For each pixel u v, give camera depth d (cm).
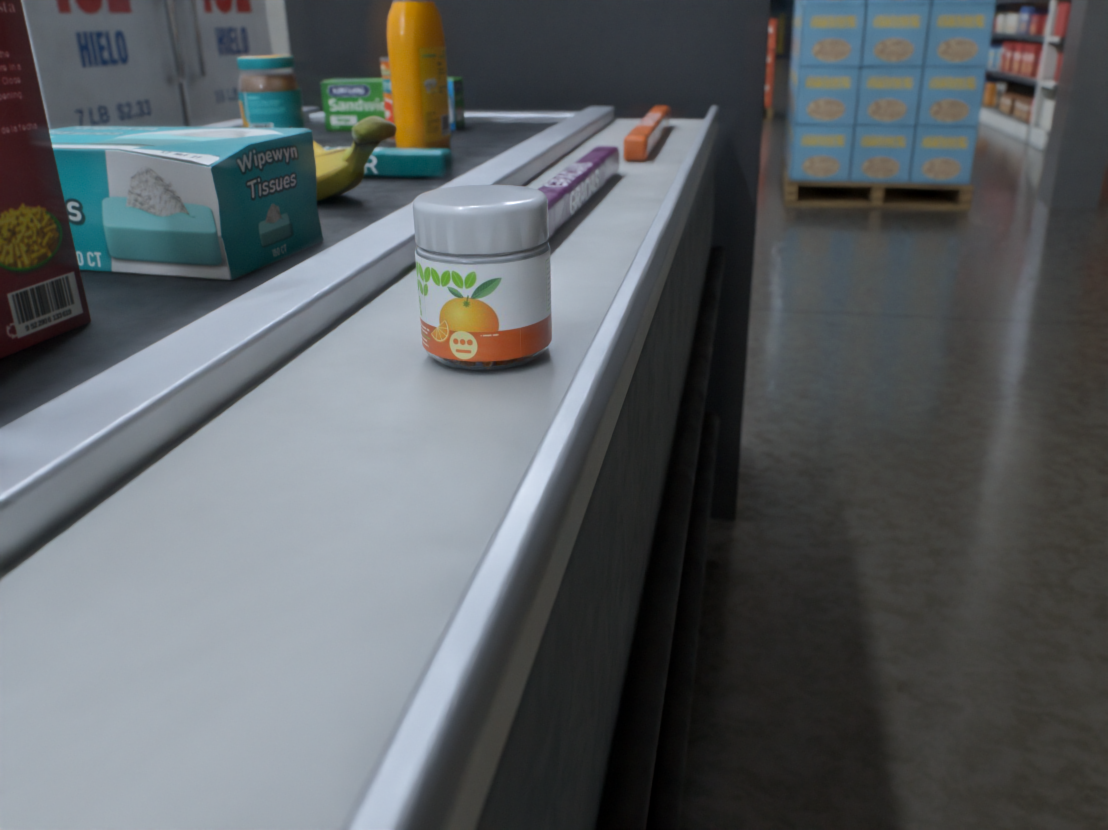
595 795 43.8
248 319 45.1
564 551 30.8
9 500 28.5
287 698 22.6
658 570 64.8
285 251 65.1
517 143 123.5
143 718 22.0
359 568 28.0
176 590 27.0
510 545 24.9
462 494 32.2
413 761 17.7
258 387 42.1
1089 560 177.3
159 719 21.9
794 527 191.2
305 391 41.5
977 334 303.8
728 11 155.4
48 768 20.5
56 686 23.1
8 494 28.6
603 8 159.2
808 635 157.7
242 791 19.8
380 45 169.4
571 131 118.2
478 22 164.3
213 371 39.4
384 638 24.8
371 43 169.6
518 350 42.8
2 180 45.0
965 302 337.7
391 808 16.6
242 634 25.0
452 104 137.9
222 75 311.9
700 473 146.2
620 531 47.0
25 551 29.2
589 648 38.4
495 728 22.6
